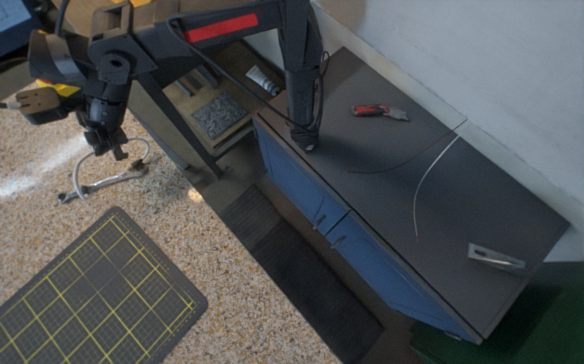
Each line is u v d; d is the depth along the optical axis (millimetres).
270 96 1269
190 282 497
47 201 557
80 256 514
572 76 252
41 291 493
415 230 644
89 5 585
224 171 1360
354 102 776
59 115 380
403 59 387
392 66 759
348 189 682
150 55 344
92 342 463
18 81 1576
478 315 579
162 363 454
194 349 461
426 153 717
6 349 460
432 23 321
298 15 304
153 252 516
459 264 616
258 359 455
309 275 1182
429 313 691
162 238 528
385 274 777
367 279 1044
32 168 583
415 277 609
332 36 869
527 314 694
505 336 692
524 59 273
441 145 725
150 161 588
